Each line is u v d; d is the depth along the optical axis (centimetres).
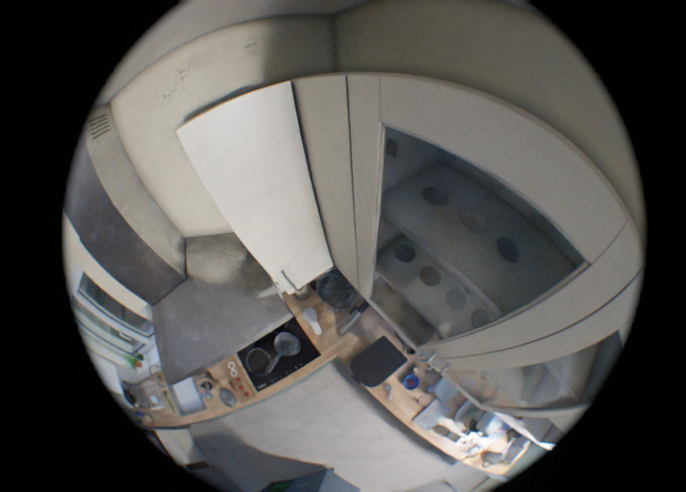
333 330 113.4
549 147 6.5
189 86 25.9
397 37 29.7
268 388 83.9
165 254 36.6
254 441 86.1
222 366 87.5
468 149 12.9
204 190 53.8
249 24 21.6
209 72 27.6
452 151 14.7
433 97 12.3
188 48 14.4
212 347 42.7
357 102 19.7
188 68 20.7
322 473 58.0
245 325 49.3
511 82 18.5
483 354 24.3
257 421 109.5
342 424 118.8
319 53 45.6
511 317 16.4
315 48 43.1
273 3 14.2
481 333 22.8
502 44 12.5
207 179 28.3
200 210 56.7
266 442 89.5
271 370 92.5
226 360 92.6
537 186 8.9
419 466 64.8
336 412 129.2
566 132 13.9
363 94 18.1
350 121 23.1
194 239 58.4
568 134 13.6
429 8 15.6
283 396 138.4
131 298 38.1
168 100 23.2
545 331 11.2
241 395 75.3
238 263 61.9
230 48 25.6
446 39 21.6
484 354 24.0
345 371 161.8
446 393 76.4
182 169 42.4
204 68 25.1
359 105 19.8
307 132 35.3
